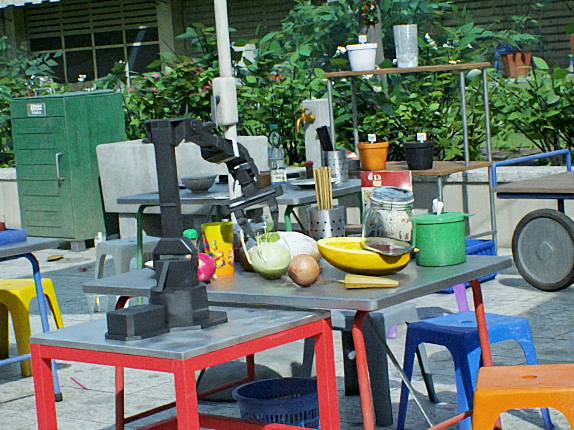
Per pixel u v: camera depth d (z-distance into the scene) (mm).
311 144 7840
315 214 3840
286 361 4663
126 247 6249
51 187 8639
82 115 8563
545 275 6106
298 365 4667
